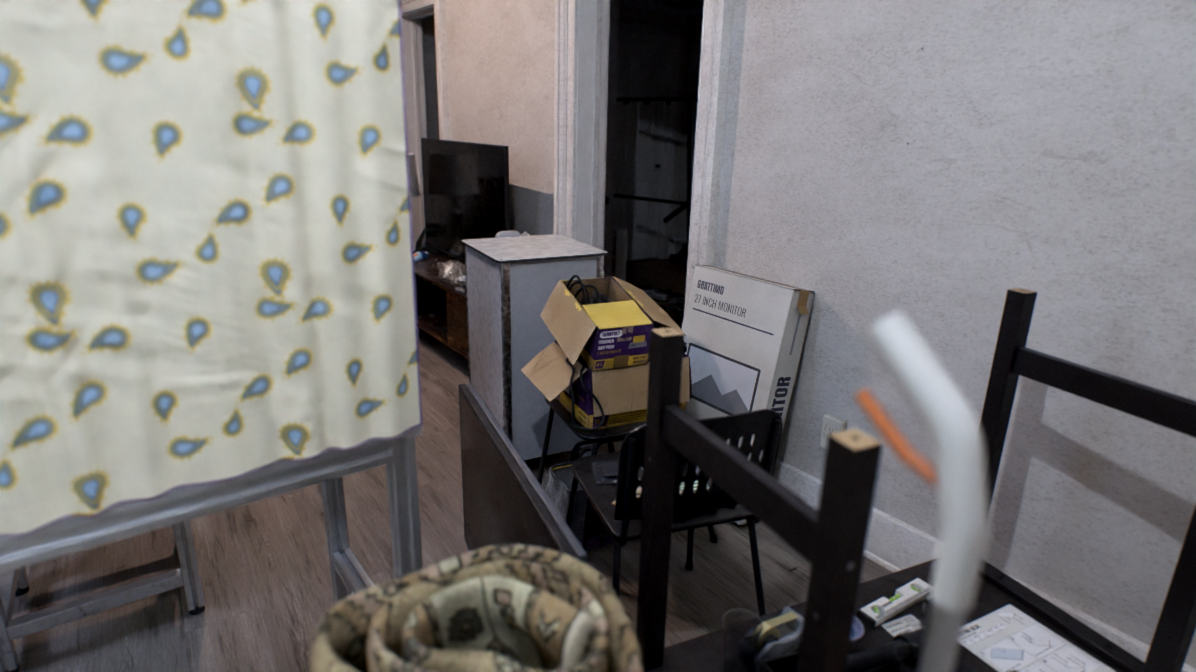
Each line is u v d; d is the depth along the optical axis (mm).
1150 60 1454
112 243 894
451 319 3542
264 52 947
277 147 984
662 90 6444
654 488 1193
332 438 1156
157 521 1039
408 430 1238
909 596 1536
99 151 862
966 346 1868
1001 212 1742
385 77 1054
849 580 798
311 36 976
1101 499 1658
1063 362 1417
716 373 2420
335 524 1786
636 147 6444
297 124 1002
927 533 2050
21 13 792
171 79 890
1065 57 1578
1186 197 1441
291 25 966
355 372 1141
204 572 2052
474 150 3562
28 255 844
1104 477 1645
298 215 1027
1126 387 1311
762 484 915
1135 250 1527
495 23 3649
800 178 2223
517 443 2554
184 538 1815
